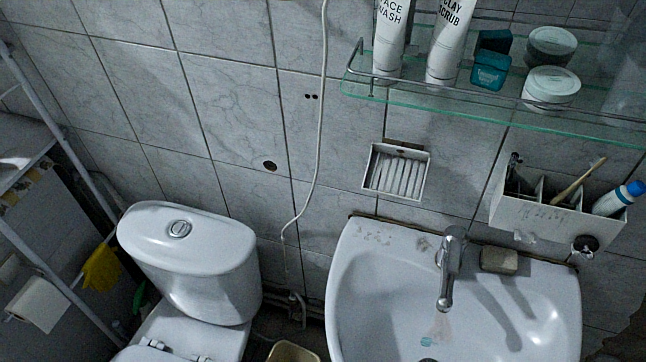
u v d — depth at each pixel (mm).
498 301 916
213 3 739
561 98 563
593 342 1128
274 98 855
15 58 1025
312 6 685
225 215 1251
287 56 771
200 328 1323
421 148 827
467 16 533
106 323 1571
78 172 1297
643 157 697
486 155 792
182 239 1063
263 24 738
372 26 678
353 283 945
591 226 741
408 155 833
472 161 813
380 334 970
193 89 909
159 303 1380
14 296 1173
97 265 1366
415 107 613
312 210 1094
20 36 961
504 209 777
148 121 1039
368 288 955
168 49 852
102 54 919
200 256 1042
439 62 591
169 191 1252
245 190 1124
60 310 1193
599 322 1056
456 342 960
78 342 1450
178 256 1046
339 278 928
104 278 1416
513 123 582
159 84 931
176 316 1350
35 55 993
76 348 1447
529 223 783
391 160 878
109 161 1236
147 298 1810
